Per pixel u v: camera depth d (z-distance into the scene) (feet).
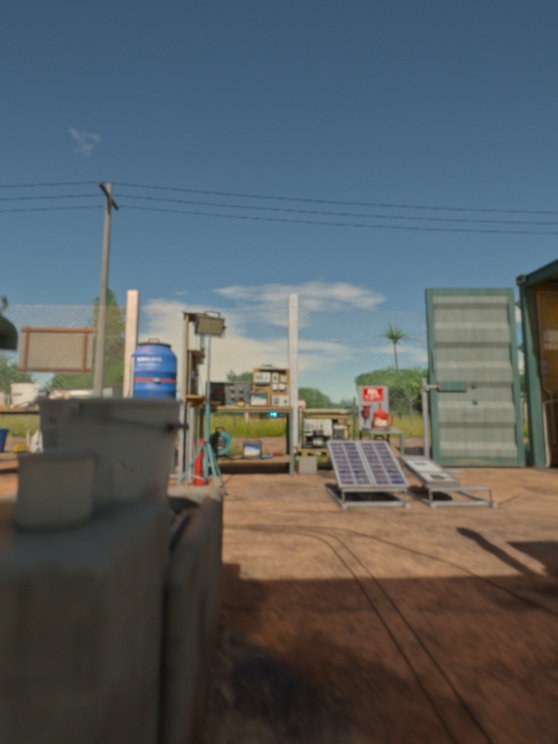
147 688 1.623
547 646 3.588
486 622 4.001
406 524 7.614
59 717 1.084
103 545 1.317
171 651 1.846
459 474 14.180
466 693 2.979
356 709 2.812
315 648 3.547
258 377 15.167
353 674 3.192
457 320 16.690
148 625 1.629
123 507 1.859
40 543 1.335
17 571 1.130
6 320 2.357
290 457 13.481
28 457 1.513
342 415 14.610
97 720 1.116
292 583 4.915
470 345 16.507
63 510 1.537
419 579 5.049
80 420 2.241
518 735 2.588
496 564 5.576
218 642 3.531
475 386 16.259
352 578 5.076
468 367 16.346
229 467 15.710
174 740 1.817
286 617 4.089
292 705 2.848
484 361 16.459
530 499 9.955
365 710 2.803
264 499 9.820
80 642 1.108
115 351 146.466
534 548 6.259
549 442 16.042
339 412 14.477
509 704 2.867
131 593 1.400
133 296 16.454
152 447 2.422
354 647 3.564
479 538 6.760
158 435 2.456
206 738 2.497
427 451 16.062
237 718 2.724
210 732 2.556
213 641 3.271
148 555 1.618
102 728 1.144
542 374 16.290
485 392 16.319
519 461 15.843
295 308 16.749
